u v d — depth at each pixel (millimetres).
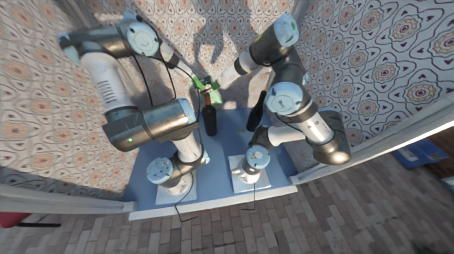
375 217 1143
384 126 263
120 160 512
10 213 747
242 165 505
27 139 238
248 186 531
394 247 980
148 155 632
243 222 1129
